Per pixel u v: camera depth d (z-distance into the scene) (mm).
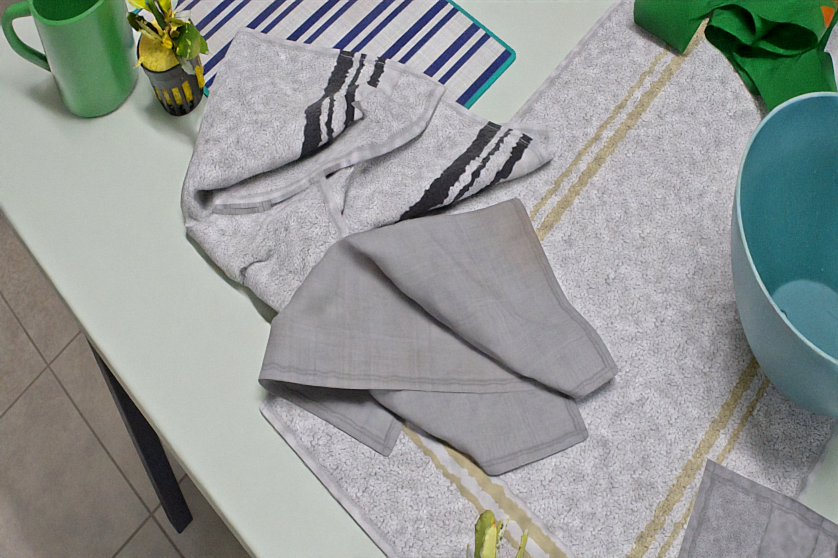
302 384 699
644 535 641
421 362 693
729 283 727
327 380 675
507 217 746
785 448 664
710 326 711
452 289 695
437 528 649
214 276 750
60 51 770
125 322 734
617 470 663
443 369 694
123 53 807
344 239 695
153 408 700
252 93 784
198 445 686
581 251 744
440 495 660
